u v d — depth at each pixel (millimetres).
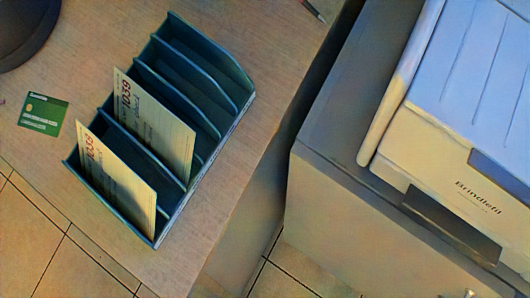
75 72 704
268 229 1193
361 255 892
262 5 727
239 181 650
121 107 632
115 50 712
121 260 622
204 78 623
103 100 689
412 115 457
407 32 710
